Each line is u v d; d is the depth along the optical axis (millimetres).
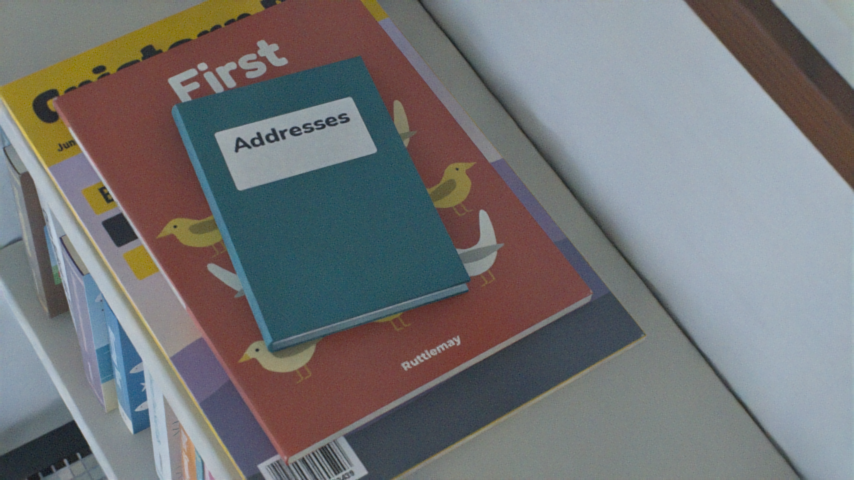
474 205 798
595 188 806
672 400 762
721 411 762
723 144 687
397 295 751
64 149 804
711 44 662
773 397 741
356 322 752
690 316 777
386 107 827
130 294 761
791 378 720
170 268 762
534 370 759
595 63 752
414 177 789
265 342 738
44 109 816
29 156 808
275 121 800
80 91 814
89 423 1078
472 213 795
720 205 710
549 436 746
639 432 751
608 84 750
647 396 762
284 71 833
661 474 741
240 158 786
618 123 758
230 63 833
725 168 693
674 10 675
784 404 735
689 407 761
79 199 788
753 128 662
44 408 1376
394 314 759
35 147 803
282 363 740
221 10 863
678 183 733
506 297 770
